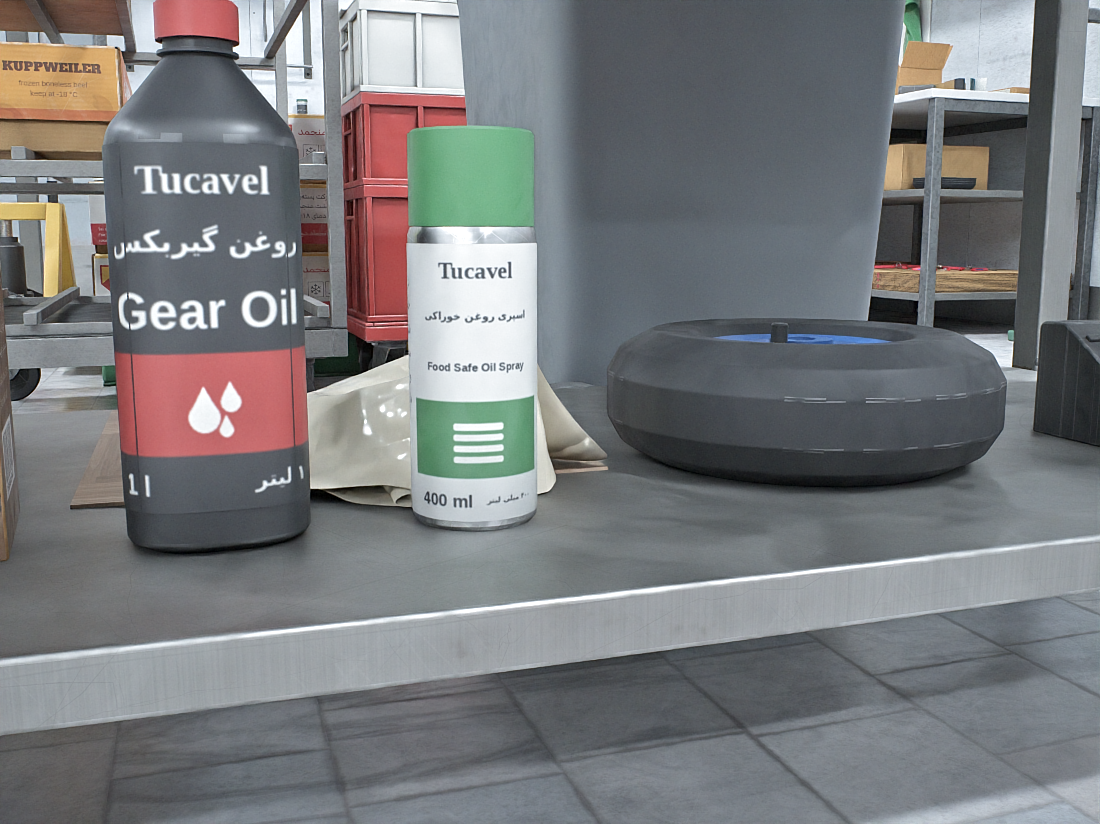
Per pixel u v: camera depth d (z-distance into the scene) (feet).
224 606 1.423
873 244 4.437
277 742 2.575
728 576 1.550
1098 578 1.765
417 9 7.359
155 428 1.592
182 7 1.584
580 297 4.070
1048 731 2.625
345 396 2.140
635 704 2.789
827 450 1.978
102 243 8.366
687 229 4.141
